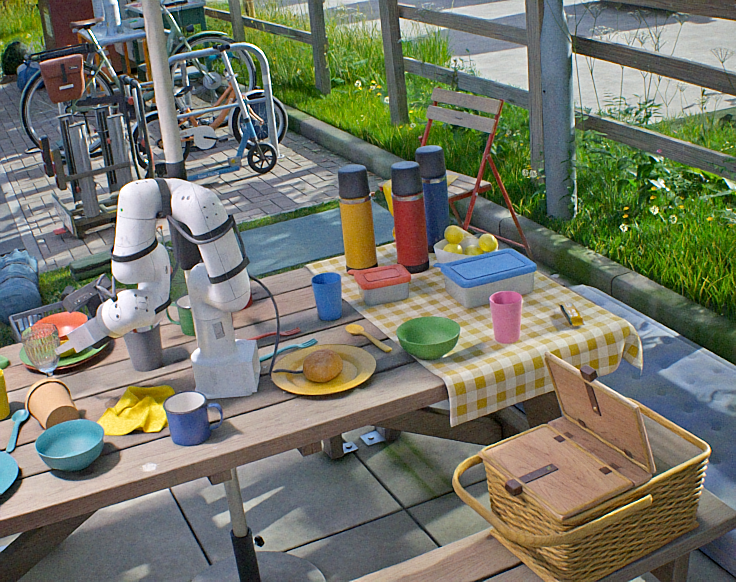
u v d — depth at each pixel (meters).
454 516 2.926
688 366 3.371
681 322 3.757
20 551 2.166
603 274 4.182
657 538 1.985
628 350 2.298
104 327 2.016
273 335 2.421
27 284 4.550
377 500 3.042
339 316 2.473
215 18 10.791
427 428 2.527
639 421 1.816
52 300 4.753
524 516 1.938
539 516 1.881
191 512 3.071
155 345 2.293
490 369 2.159
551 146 4.691
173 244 2.211
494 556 2.045
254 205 5.780
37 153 7.574
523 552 2.001
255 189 6.071
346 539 2.877
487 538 2.103
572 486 1.885
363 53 8.502
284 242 5.152
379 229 5.188
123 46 9.934
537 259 4.639
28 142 7.971
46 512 1.837
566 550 1.857
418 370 2.189
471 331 2.333
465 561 2.041
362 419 2.067
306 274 2.752
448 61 8.648
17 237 5.724
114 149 5.442
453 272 2.468
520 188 5.154
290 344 2.367
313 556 2.819
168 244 5.283
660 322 3.882
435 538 2.840
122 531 3.005
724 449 2.889
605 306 3.874
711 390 3.208
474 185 4.314
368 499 3.051
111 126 5.383
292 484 3.165
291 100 7.670
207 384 2.158
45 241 5.612
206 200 1.918
